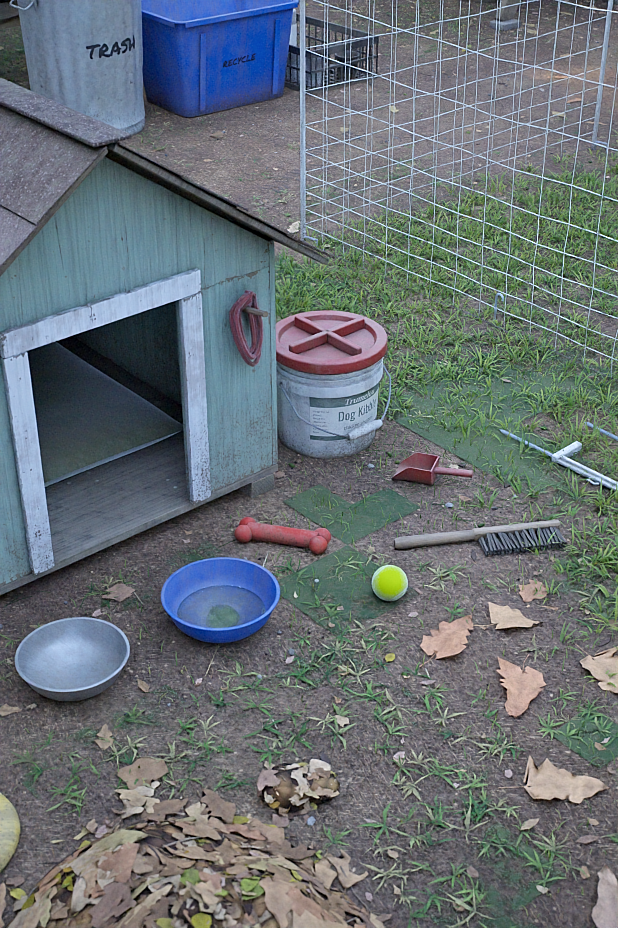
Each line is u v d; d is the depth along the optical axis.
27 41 4.487
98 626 2.261
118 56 4.484
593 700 2.177
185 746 2.085
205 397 2.467
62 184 2.016
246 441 2.607
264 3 5.033
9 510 2.285
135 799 1.980
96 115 4.548
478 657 2.269
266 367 2.559
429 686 2.206
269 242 2.430
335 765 2.050
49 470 2.597
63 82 4.481
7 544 2.313
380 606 2.385
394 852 1.899
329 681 2.206
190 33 4.651
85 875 1.775
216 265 2.368
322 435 2.787
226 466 2.599
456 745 2.088
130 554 2.525
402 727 2.113
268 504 2.671
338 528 2.595
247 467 2.640
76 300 2.196
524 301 3.496
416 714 2.148
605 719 2.135
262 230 2.313
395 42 5.762
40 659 2.233
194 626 2.230
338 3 6.385
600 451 2.847
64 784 2.016
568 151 4.528
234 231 2.363
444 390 3.079
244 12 4.733
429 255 3.724
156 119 4.829
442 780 2.023
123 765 2.050
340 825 1.946
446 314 3.428
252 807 1.976
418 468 2.767
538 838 1.925
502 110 4.925
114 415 2.741
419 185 4.243
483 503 2.673
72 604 2.393
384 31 5.920
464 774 2.034
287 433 2.833
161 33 4.726
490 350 3.253
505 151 4.528
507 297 3.513
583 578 2.461
